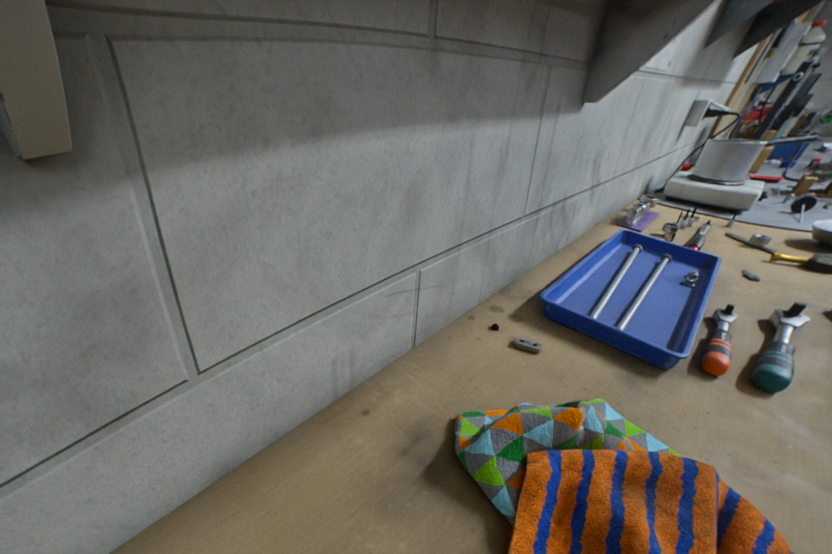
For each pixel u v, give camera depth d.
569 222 0.701
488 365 0.449
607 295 0.553
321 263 0.312
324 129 0.253
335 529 0.301
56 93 0.123
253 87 0.205
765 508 0.293
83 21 0.143
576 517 0.278
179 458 0.296
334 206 0.293
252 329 0.293
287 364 0.337
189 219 0.220
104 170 0.174
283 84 0.217
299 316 0.322
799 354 0.462
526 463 0.314
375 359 0.430
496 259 0.535
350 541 0.294
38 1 0.100
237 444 0.337
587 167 0.652
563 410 0.308
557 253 0.708
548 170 0.535
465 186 0.403
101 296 0.203
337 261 0.323
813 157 1.775
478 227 0.461
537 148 0.481
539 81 0.412
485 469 0.311
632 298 0.572
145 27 0.158
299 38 0.208
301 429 0.381
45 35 0.107
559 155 0.541
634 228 0.838
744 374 0.432
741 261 0.716
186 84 0.181
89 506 0.253
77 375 0.212
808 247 0.776
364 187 0.305
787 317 0.501
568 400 0.403
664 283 0.618
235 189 0.231
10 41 0.104
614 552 0.252
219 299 0.261
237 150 0.219
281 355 0.327
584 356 0.461
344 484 0.333
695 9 0.406
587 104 0.536
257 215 0.251
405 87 0.282
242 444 0.341
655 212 0.958
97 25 0.147
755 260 0.721
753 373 0.414
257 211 0.250
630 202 1.045
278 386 0.341
